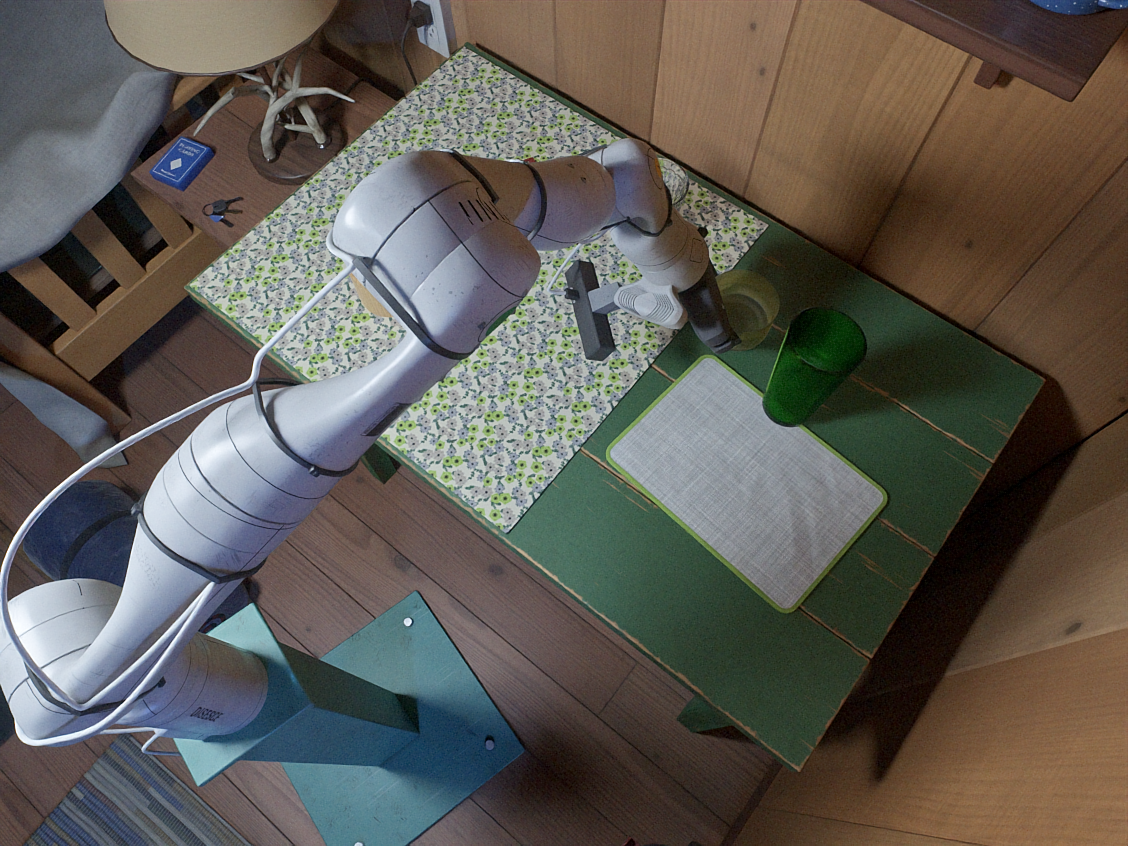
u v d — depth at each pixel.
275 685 0.857
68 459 1.815
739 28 0.940
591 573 0.922
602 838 1.491
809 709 0.859
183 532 0.497
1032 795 0.607
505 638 1.641
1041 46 0.587
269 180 1.385
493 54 1.284
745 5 0.911
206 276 1.091
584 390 1.013
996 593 0.995
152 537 0.501
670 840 1.489
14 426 1.850
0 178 1.326
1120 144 0.759
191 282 1.091
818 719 0.855
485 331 0.472
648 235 0.766
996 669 0.834
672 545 0.934
